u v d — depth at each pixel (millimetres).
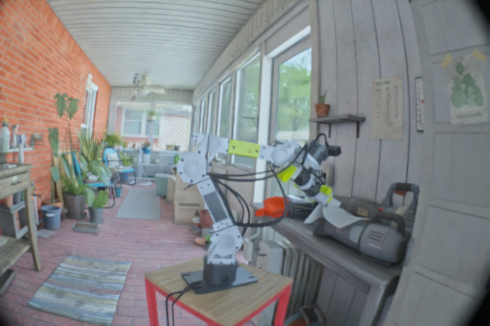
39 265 1534
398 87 985
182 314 1465
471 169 331
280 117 2451
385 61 1055
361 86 1244
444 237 376
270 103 2606
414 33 845
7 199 1584
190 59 4705
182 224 3515
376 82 1128
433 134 435
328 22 1502
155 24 3104
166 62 4908
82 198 3060
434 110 428
